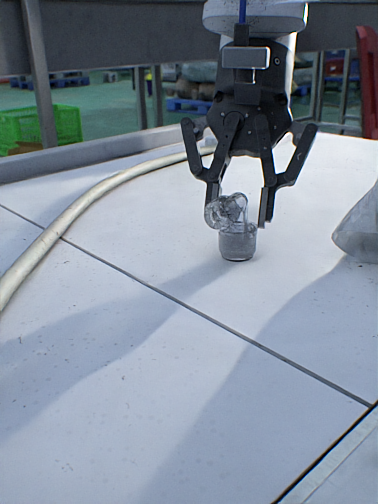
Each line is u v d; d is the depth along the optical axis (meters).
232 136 0.468
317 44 2.358
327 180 0.720
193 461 0.260
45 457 0.266
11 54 1.510
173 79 7.462
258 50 0.385
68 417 0.293
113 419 0.290
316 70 3.690
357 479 0.212
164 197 0.670
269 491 0.242
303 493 0.241
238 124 0.470
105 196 0.682
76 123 4.112
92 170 0.813
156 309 0.403
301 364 0.332
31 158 0.790
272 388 0.311
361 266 0.463
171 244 0.523
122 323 0.385
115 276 0.459
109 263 0.484
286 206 0.622
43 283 0.450
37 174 0.802
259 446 0.268
